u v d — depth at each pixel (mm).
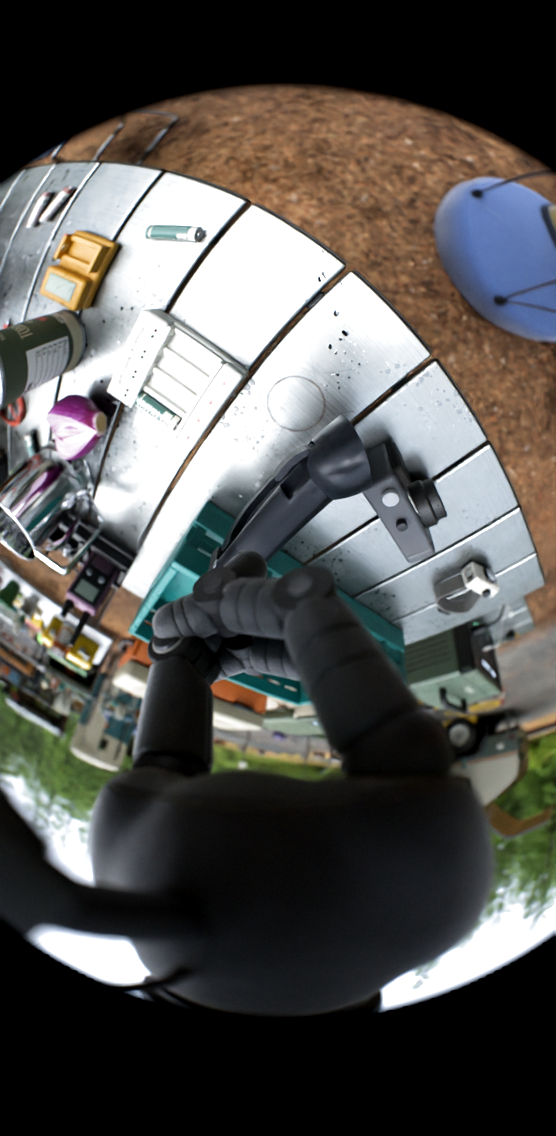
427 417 218
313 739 6249
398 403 216
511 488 245
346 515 316
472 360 644
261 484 304
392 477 206
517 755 2552
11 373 125
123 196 77
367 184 294
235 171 283
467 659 601
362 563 367
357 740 50
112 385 210
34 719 7121
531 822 1837
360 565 371
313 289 158
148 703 87
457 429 218
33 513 237
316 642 74
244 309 176
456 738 3444
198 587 121
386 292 566
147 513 363
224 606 108
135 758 73
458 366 673
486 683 641
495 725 4119
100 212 85
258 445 270
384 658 66
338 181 302
